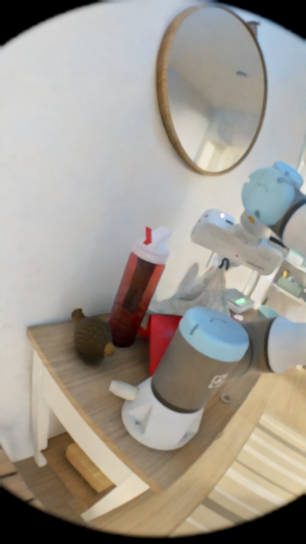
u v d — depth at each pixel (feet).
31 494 0.975
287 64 2.154
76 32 0.689
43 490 1.781
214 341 0.803
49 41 0.642
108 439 0.905
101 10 0.657
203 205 2.304
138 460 0.839
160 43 1.024
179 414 0.913
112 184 1.430
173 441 0.919
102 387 1.211
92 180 1.311
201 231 1.510
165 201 1.873
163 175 1.710
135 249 1.434
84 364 1.321
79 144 1.126
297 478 2.759
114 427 0.984
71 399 1.071
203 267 2.985
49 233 1.272
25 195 1.052
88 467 1.747
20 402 1.672
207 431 1.129
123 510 1.919
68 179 1.194
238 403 1.430
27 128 0.871
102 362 1.402
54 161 1.077
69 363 1.275
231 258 1.613
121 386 1.063
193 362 0.838
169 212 1.977
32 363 1.608
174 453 0.932
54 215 1.242
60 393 1.297
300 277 7.538
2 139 0.808
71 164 1.159
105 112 1.119
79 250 1.496
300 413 4.954
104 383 1.245
